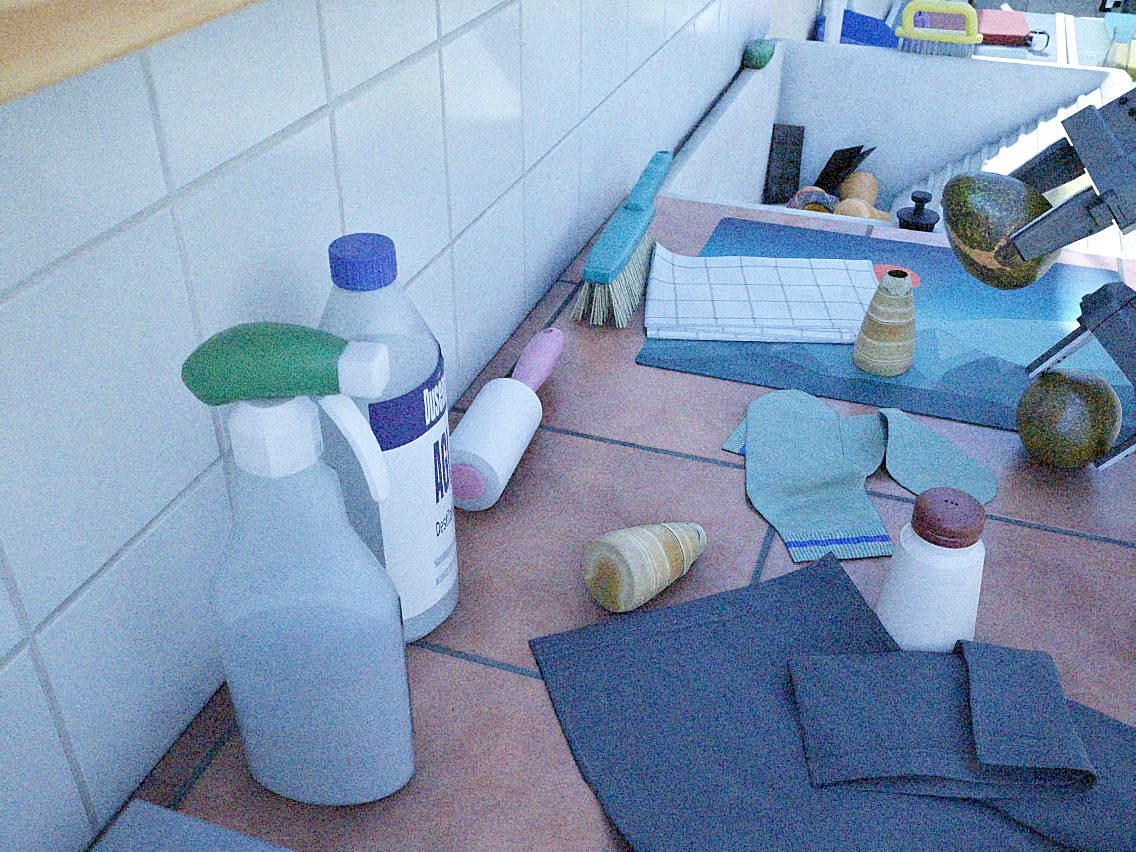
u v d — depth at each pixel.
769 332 1.009
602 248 1.027
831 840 0.552
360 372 0.455
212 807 0.586
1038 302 1.068
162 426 0.563
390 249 0.579
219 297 0.588
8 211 0.445
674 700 0.646
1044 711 0.603
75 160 0.474
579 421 0.895
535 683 0.660
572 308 1.058
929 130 1.918
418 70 0.752
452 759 0.613
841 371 0.959
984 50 3.977
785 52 1.933
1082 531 0.781
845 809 0.564
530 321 1.036
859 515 0.791
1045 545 0.768
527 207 0.998
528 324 1.031
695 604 0.714
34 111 0.448
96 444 0.519
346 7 0.653
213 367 0.461
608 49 1.134
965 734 0.609
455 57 0.802
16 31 0.181
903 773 0.579
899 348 0.936
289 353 0.453
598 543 0.697
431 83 0.774
